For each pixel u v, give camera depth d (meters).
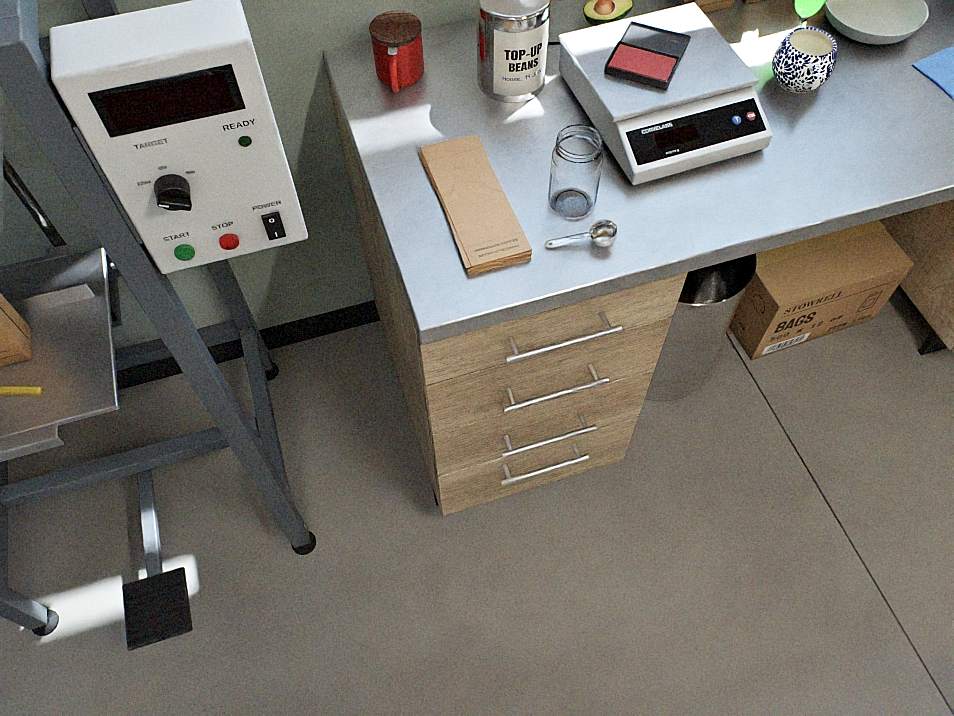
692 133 1.284
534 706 1.701
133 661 1.754
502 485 1.668
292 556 1.880
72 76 0.746
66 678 1.735
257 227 0.977
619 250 1.220
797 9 1.433
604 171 1.311
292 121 1.599
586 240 1.231
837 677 1.730
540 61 1.352
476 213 1.239
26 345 1.227
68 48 0.764
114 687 1.725
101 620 1.802
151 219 0.914
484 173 1.285
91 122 0.790
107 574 1.859
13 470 2.003
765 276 2.006
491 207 1.245
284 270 1.952
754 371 2.152
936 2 1.557
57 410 1.186
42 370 1.224
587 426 1.583
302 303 2.078
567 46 1.354
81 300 1.297
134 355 1.903
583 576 1.852
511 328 1.253
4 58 0.716
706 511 1.937
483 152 1.312
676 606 1.814
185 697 1.713
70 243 1.672
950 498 1.953
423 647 1.767
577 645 1.768
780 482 1.977
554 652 1.761
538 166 1.318
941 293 2.040
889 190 1.286
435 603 1.820
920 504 1.945
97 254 1.349
